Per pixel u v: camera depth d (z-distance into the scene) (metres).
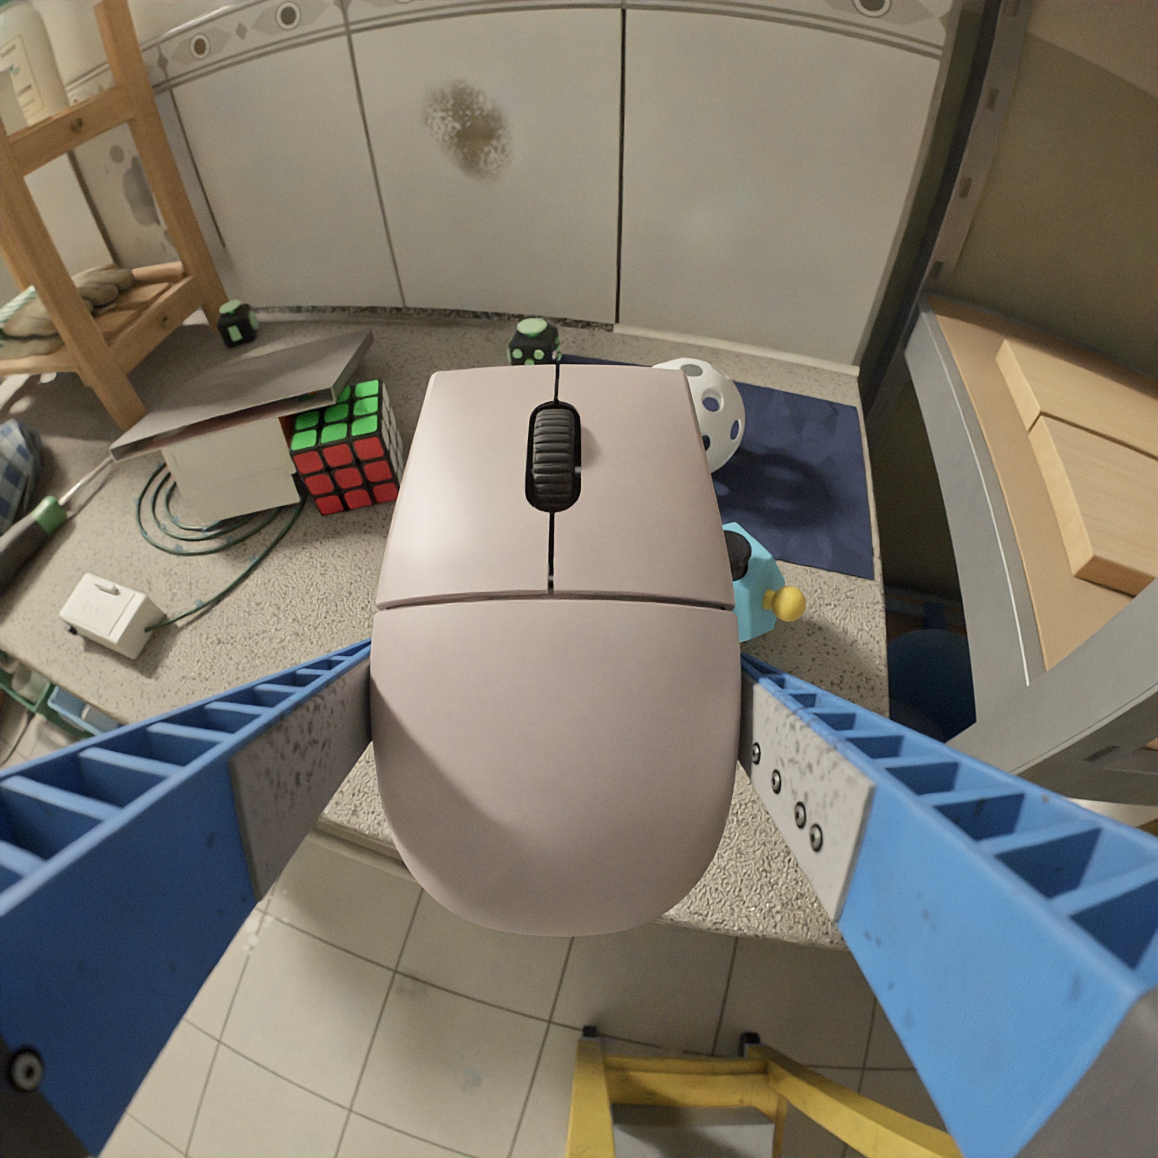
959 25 0.225
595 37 0.269
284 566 0.319
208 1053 0.742
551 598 0.086
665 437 0.101
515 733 0.080
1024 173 0.292
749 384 0.409
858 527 0.326
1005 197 0.314
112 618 0.274
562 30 0.268
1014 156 0.285
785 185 0.322
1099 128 0.233
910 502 0.600
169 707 0.265
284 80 0.314
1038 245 0.331
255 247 0.454
